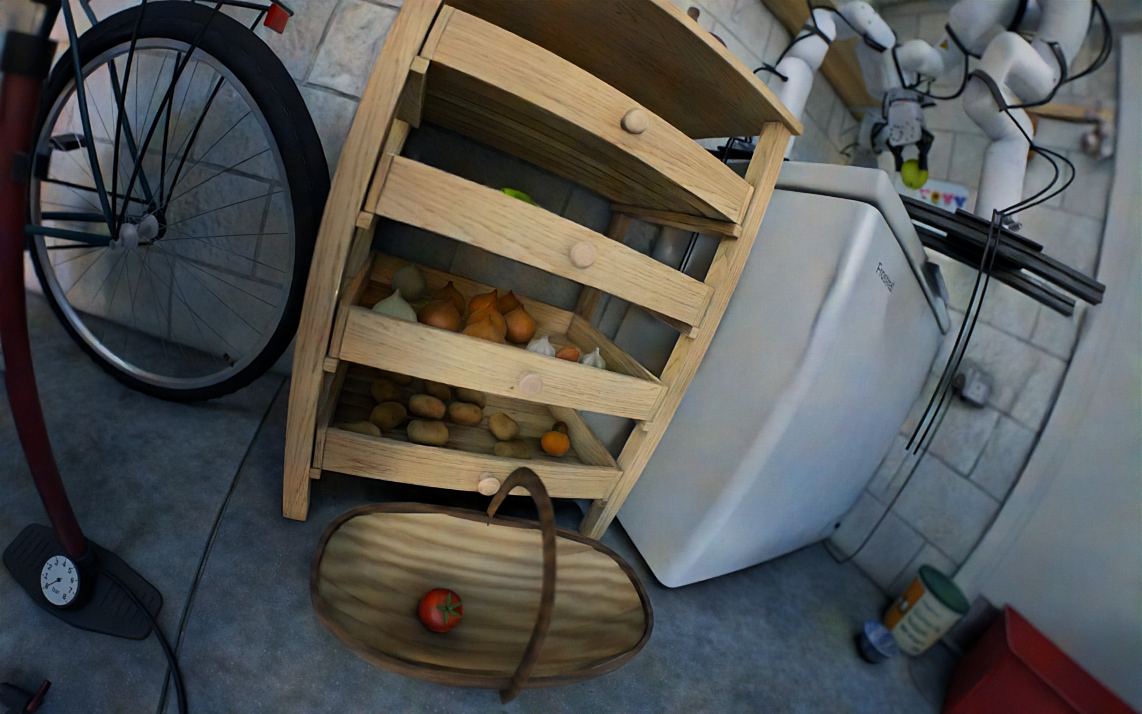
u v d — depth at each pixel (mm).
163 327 676
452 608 401
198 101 545
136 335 634
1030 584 328
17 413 130
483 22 349
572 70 399
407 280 717
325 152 695
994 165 331
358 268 769
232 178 639
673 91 601
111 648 157
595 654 391
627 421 827
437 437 620
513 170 841
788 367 511
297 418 440
